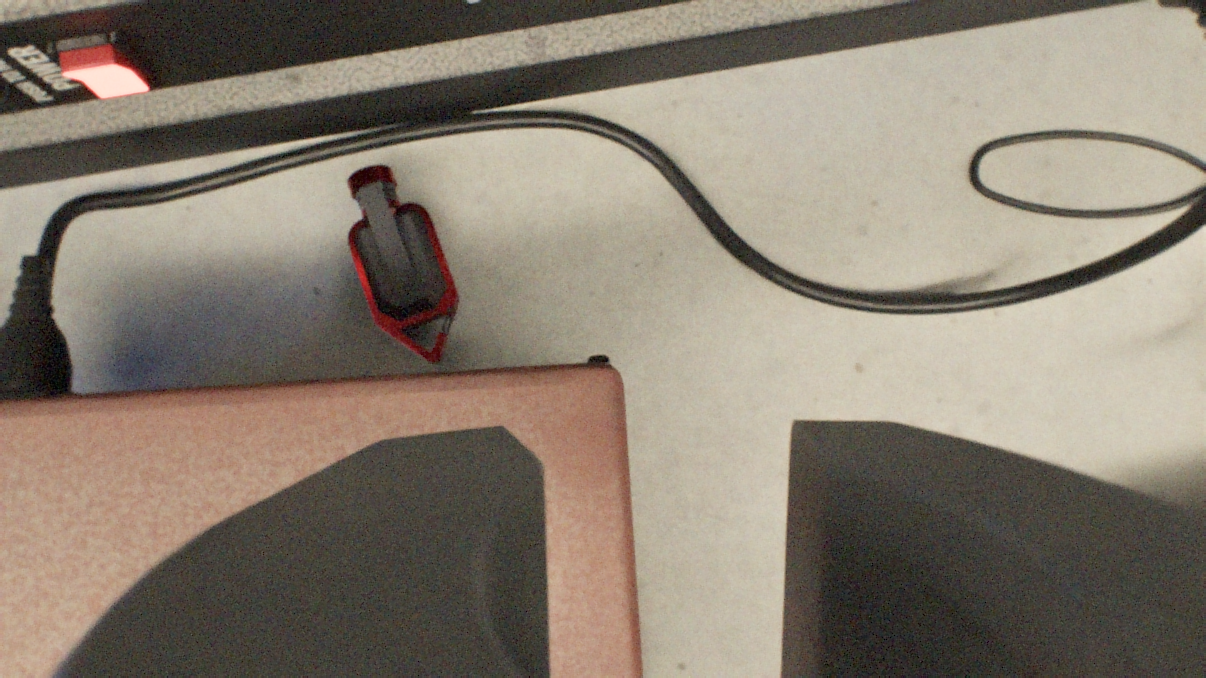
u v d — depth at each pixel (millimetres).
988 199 358
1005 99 366
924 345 347
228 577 63
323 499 80
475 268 359
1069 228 354
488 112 372
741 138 366
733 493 338
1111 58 368
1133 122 362
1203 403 339
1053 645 61
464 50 342
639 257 357
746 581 332
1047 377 343
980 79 368
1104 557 62
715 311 352
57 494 236
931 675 77
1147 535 66
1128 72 366
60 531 234
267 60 270
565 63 343
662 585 332
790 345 348
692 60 357
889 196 359
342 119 357
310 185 368
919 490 77
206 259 363
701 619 330
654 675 326
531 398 237
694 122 368
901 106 366
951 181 359
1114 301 348
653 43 341
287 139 366
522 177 366
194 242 364
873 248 355
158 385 353
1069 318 347
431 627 55
